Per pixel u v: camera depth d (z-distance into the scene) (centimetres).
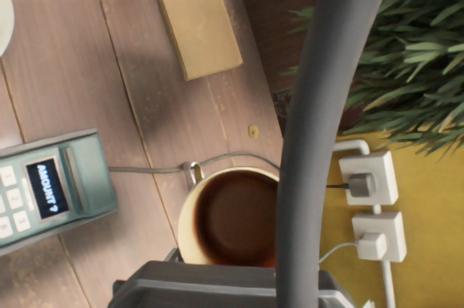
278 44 68.4
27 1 35.6
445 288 53.8
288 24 65.3
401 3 20.4
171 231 47.4
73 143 33.0
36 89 36.2
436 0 19.0
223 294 14.5
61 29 38.5
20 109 34.8
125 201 43.0
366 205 60.6
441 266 53.3
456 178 47.9
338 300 14.4
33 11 36.1
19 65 34.9
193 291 14.6
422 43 17.5
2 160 29.8
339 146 58.7
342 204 64.1
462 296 51.8
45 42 37.1
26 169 31.0
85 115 40.2
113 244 41.3
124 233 42.5
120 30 44.2
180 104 50.2
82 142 33.5
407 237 56.6
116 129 43.0
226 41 55.7
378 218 56.3
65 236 37.2
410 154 52.1
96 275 39.3
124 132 43.7
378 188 54.4
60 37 38.4
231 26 59.1
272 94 73.5
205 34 52.6
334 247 62.6
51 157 32.7
